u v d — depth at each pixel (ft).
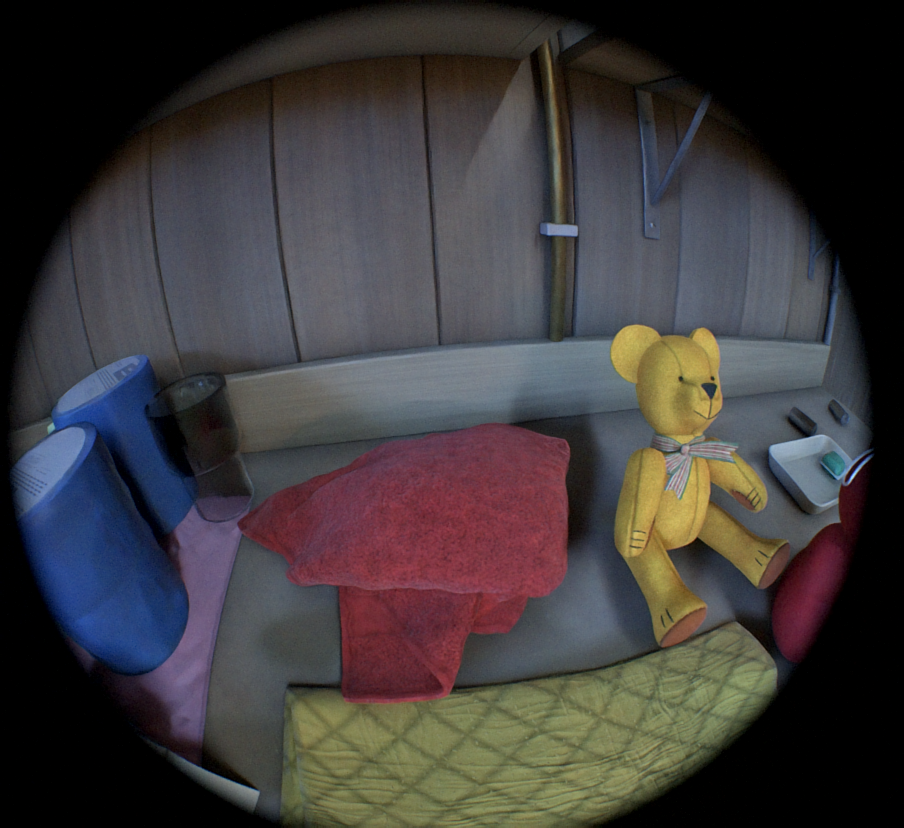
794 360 1.436
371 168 0.966
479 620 0.723
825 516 0.781
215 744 0.456
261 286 1.108
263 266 1.075
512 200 1.066
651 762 0.386
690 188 1.044
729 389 1.464
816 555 0.456
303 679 0.633
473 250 1.144
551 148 0.927
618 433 1.313
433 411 1.339
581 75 0.808
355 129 0.887
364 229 1.067
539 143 0.963
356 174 0.970
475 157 0.981
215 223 0.965
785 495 0.916
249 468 1.256
